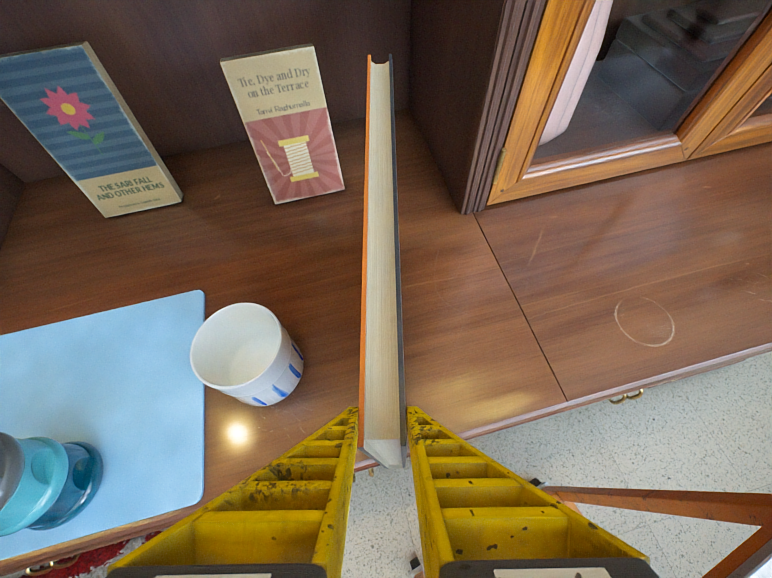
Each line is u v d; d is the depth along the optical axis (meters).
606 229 0.455
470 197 0.447
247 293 0.427
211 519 0.067
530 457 1.076
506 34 0.284
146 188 0.477
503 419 0.345
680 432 1.095
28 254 0.470
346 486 0.086
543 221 0.466
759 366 1.187
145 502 0.317
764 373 1.175
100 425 0.352
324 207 0.492
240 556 0.067
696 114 0.431
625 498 0.591
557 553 0.069
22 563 0.303
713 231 0.447
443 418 0.348
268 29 0.451
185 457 0.335
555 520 0.068
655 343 0.377
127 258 0.461
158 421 0.352
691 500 0.454
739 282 0.410
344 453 0.094
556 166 0.445
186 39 0.438
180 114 0.512
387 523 1.006
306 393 0.365
